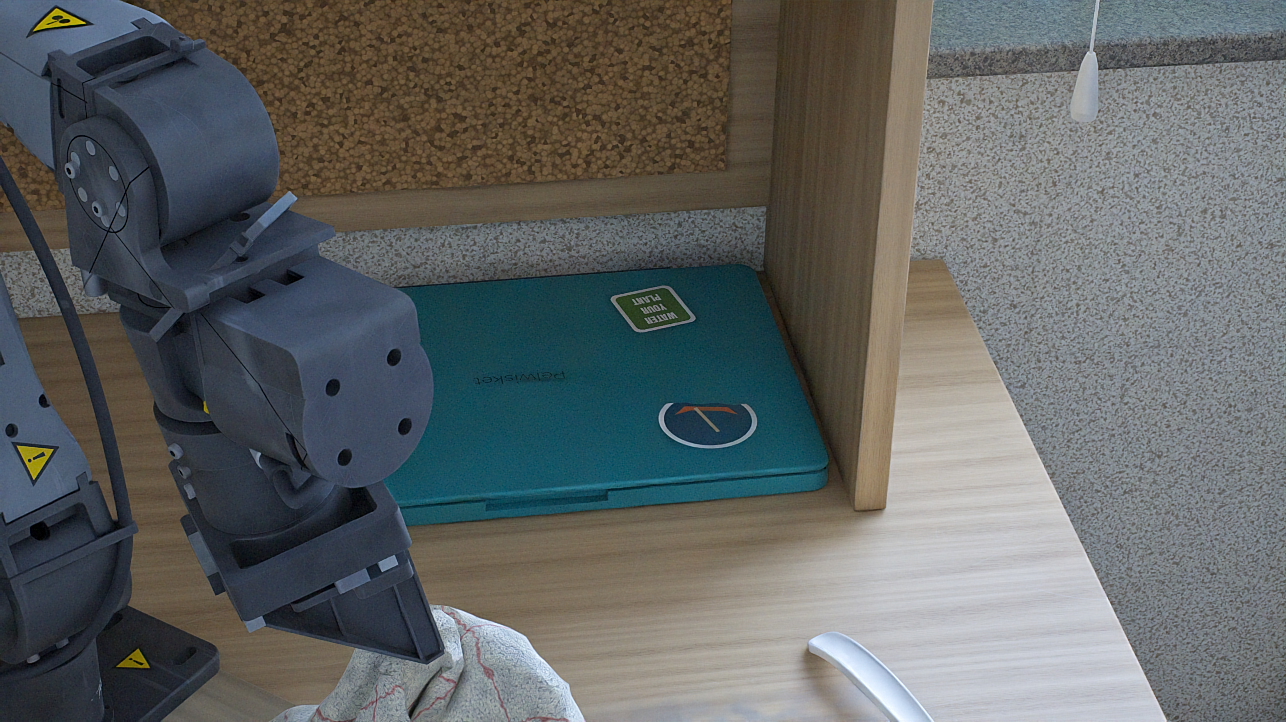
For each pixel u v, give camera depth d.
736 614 1.394
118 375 1.567
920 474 1.503
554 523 1.457
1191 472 1.840
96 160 0.945
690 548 1.441
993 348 1.754
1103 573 1.879
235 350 0.946
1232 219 1.727
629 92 1.584
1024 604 1.407
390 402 0.956
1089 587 1.420
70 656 1.205
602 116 1.591
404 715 1.107
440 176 1.596
